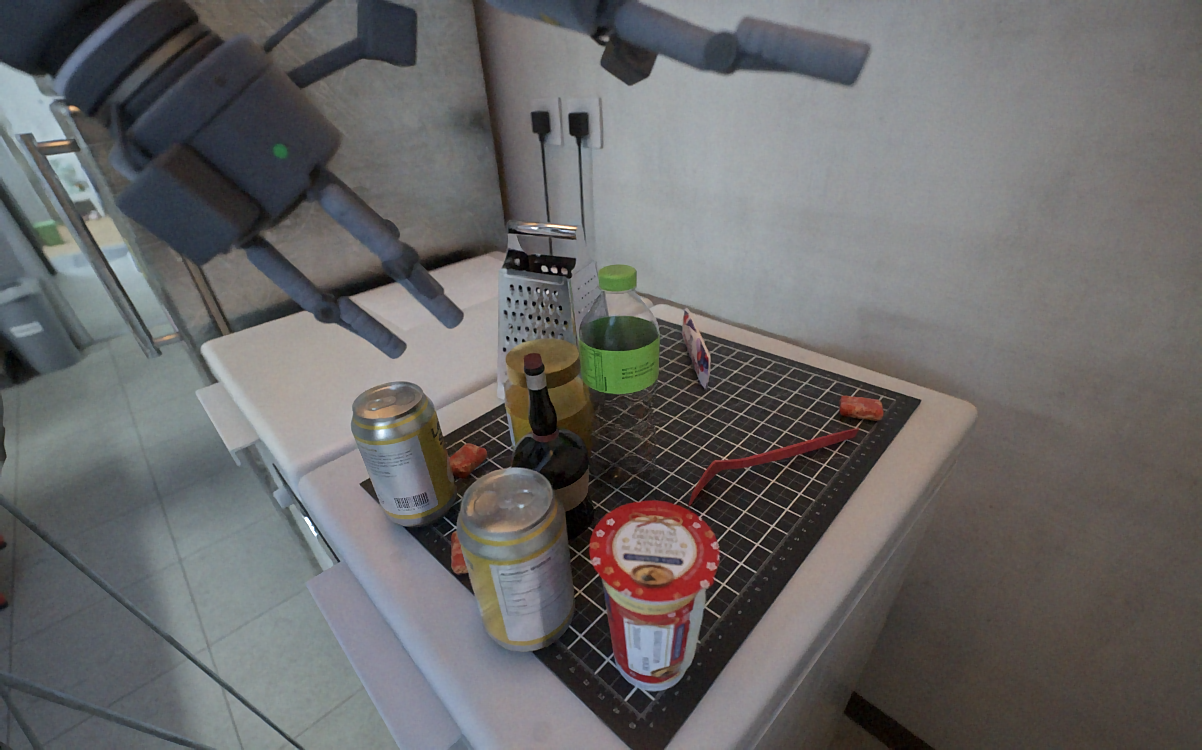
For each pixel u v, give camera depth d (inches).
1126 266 20.62
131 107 7.94
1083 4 18.61
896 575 23.99
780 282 31.93
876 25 23.18
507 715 12.70
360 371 27.91
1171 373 20.97
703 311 37.34
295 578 60.23
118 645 54.41
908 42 22.62
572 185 41.73
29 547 67.17
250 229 9.14
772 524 17.02
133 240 30.25
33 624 57.27
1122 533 24.48
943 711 36.74
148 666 52.20
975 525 29.44
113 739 46.52
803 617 14.41
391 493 16.62
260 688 49.56
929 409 21.87
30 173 232.03
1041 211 21.77
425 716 13.66
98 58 7.49
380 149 37.26
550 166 42.68
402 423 15.46
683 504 18.03
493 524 11.57
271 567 61.82
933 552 32.07
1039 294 22.98
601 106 36.27
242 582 60.24
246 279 34.67
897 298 27.37
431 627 14.83
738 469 19.34
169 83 7.94
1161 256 19.81
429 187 40.74
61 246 202.02
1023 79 20.52
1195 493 21.98
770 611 14.57
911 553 24.98
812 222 28.95
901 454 19.65
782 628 14.12
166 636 21.79
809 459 19.55
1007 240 23.00
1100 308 21.71
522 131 43.38
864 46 7.04
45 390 103.06
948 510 30.23
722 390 23.85
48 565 64.36
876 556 16.61
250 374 28.43
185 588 60.04
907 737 40.18
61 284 160.90
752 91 28.33
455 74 38.83
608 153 37.59
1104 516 24.72
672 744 11.94
